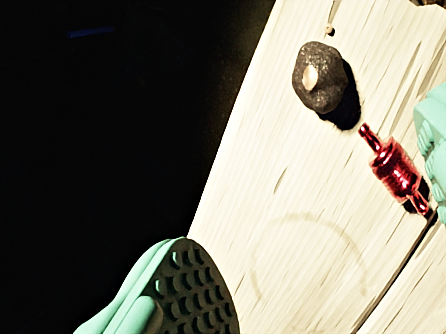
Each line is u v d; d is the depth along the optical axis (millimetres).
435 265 287
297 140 307
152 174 1432
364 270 314
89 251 1738
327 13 268
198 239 379
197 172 1344
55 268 1902
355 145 288
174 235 1475
